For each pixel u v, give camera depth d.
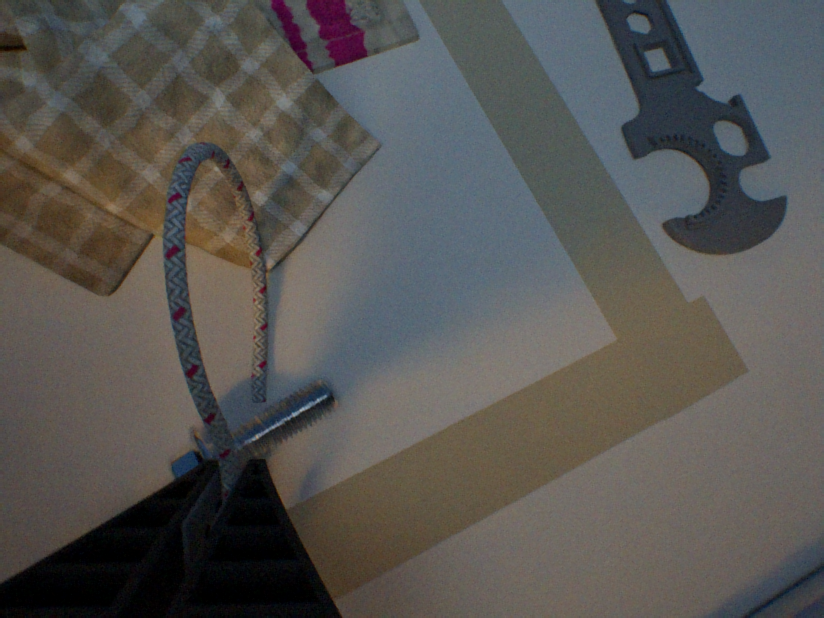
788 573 0.202
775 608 0.193
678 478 0.206
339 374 0.204
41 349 0.198
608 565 0.197
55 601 0.107
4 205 0.196
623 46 0.240
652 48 0.246
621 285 0.221
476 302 0.215
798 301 0.226
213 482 0.146
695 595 0.197
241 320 0.206
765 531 0.204
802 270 0.229
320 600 0.099
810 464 0.211
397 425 0.202
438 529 0.195
